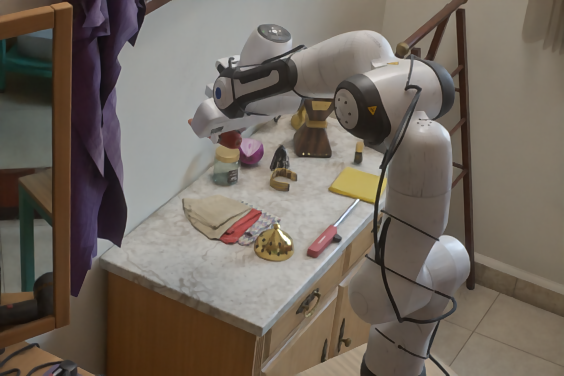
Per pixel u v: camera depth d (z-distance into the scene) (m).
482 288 4.161
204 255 2.813
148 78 2.710
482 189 4.027
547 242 3.990
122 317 2.840
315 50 2.200
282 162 3.131
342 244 2.908
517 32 3.721
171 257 2.794
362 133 2.036
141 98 2.712
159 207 2.968
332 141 3.304
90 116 2.380
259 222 2.930
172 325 2.769
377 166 3.217
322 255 2.857
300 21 3.348
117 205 2.671
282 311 2.690
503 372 3.794
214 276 2.749
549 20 3.650
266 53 2.412
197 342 2.753
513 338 3.943
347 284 3.098
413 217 2.059
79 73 2.343
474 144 3.968
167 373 2.849
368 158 3.247
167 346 2.808
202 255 2.812
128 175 2.777
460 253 2.190
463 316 4.020
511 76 3.796
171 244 2.837
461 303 4.079
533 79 3.763
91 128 2.390
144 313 2.797
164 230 2.881
